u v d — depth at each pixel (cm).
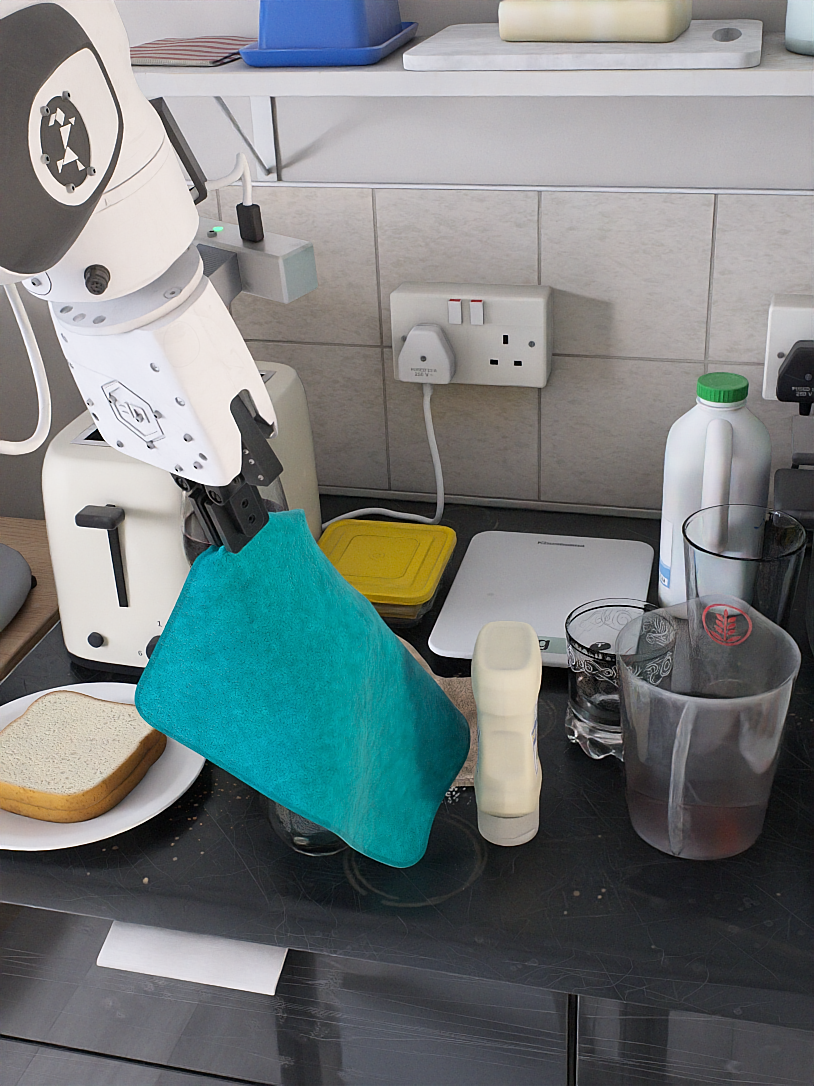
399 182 124.5
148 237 59.5
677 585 113.9
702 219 118.4
